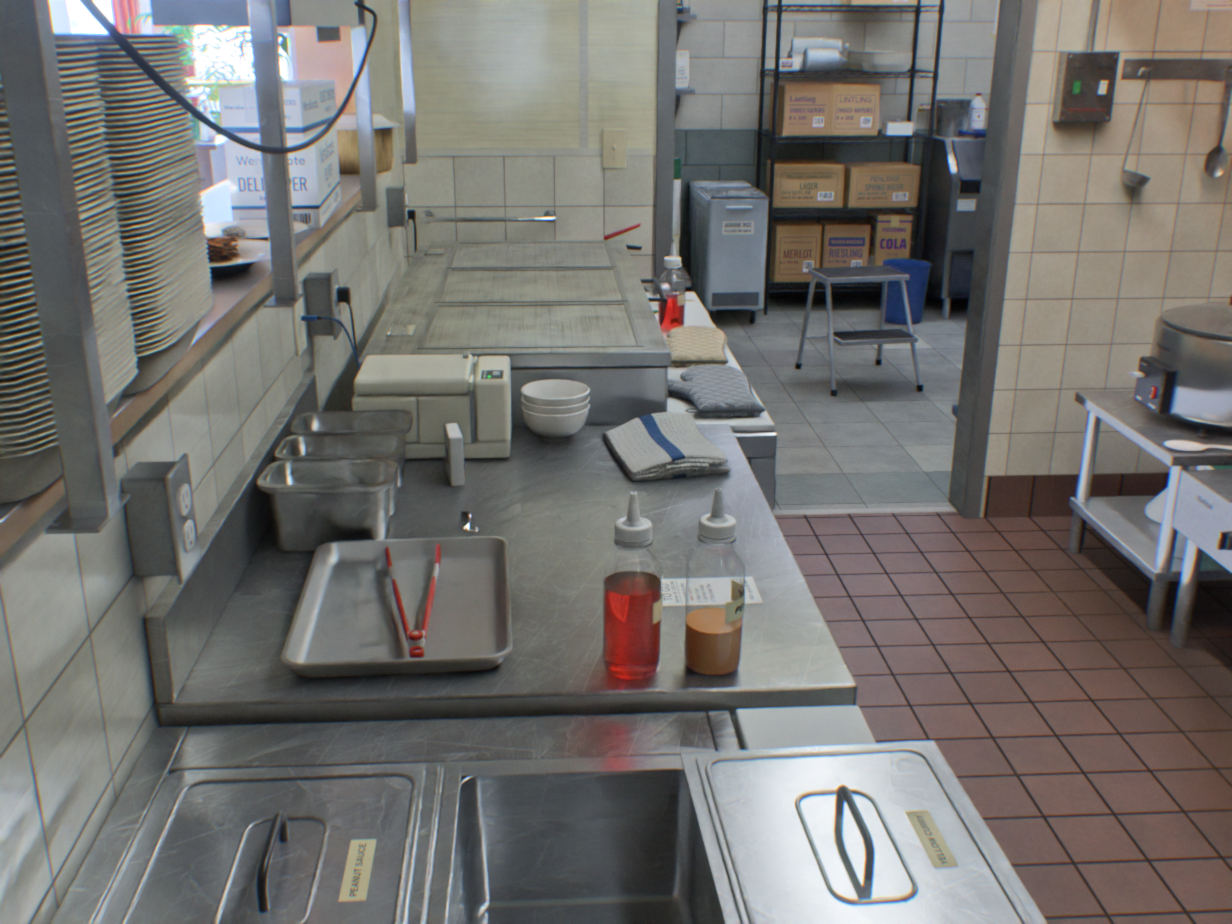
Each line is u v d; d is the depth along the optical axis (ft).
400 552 5.285
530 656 4.485
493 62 11.675
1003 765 9.024
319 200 6.061
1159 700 9.906
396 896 3.291
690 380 7.889
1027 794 8.683
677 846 3.992
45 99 2.195
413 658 4.299
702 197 21.961
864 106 22.015
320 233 6.220
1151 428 11.117
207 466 4.883
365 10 5.936
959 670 10.356
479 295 8.442
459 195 12.072
